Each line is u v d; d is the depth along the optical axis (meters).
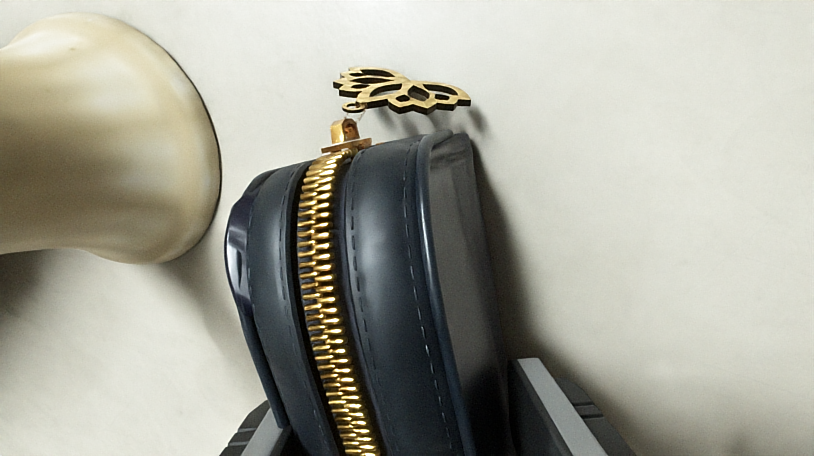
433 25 0.099
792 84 0.086
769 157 0.091
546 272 0.111
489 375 0.084
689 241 0.100
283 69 0.111
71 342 0.166
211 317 0.144
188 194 0.120
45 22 0.115
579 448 0.060
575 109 0.097
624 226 0.102
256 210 0.067
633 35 0.090
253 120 0.117
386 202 0.059
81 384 0.172
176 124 0.114
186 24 0.113
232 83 0.115
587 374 0.117
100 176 0.103
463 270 0.078
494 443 0.079
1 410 0.191
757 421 0.109
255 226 0.065
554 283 0.111
